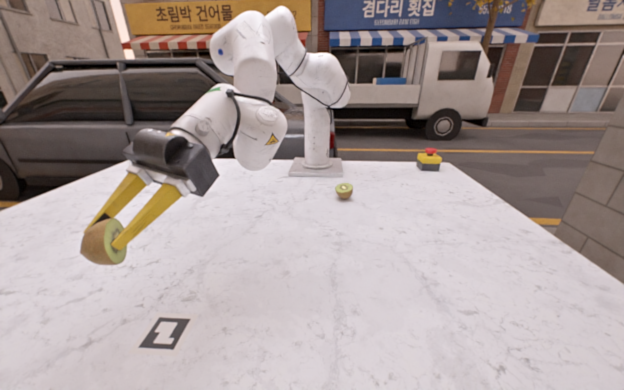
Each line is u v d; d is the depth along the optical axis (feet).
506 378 1.009
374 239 1.892
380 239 1.892
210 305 1.348
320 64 2.417
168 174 1.158
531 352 1.104
